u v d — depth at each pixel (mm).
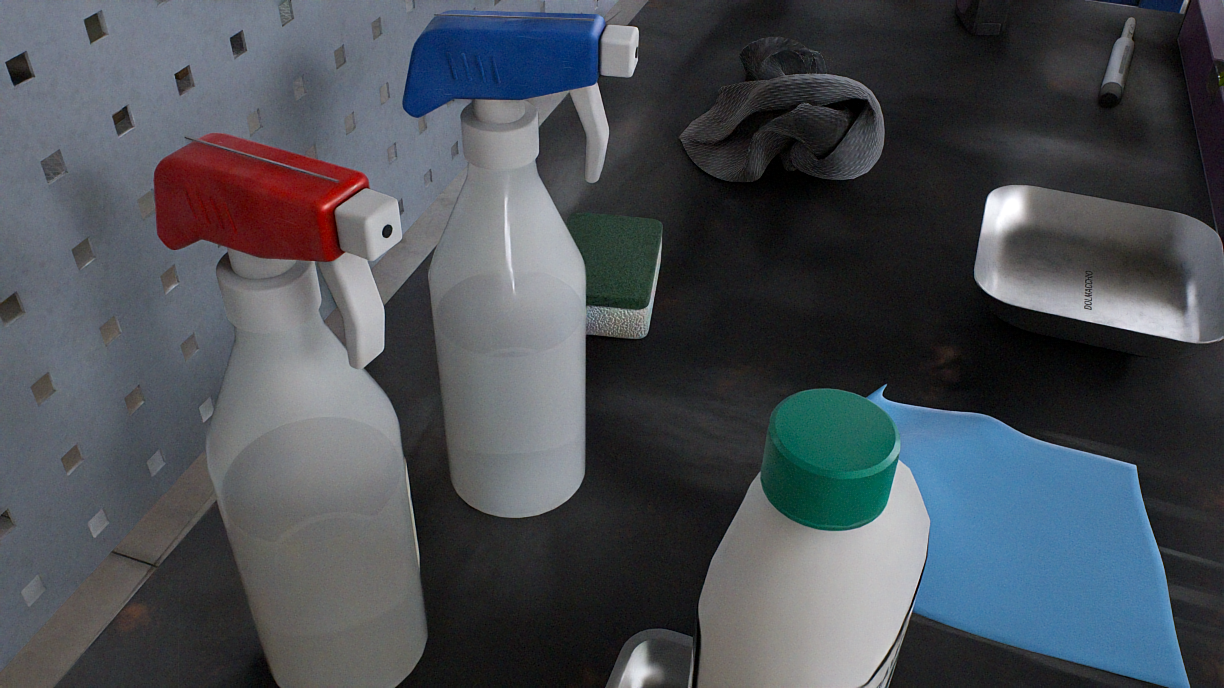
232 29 476
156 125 444
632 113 929
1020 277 728
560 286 496
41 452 424
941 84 980
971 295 734
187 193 358
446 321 505
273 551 419
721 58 1016
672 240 780
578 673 503
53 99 391
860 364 676
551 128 907
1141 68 1012
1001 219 767
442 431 625
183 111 458
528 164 474
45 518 435
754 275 748
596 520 575
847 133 813
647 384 659
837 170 814
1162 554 562
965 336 699
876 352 686
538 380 517
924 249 776
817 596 275
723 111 901
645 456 612
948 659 511
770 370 671
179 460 510
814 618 276
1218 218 801
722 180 846
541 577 545
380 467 419
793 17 1093
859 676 288
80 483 449
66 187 406
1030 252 751
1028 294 713
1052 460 612
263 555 423
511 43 433
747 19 1087
